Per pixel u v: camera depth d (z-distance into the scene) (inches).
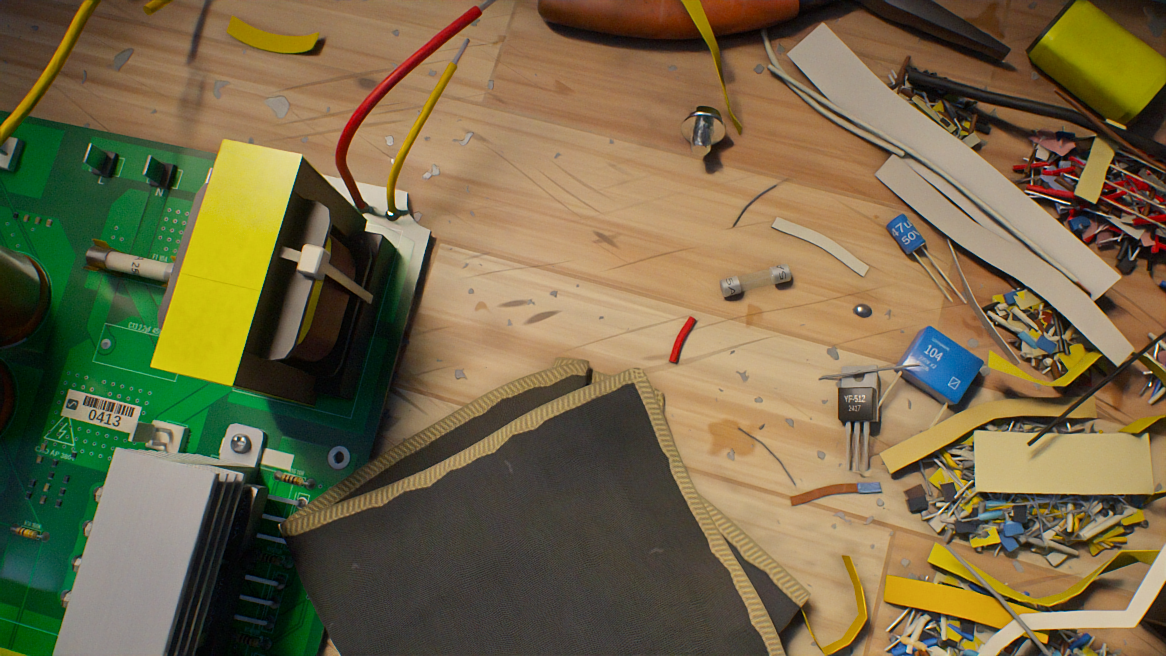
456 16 10.80
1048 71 9.99
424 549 9.22
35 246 10.41
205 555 7.99
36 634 9.54
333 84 10.73
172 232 10.33
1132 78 9.49
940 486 9.25
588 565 8.87
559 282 10.07
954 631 8.88
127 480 7.91
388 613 9.00
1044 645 8.59
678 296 9.96
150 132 10.77
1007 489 8.91
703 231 10.08
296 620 9.39
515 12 10.76
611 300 10.00
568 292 10.05
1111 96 9.58
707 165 10.23
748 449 9.58
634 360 9.85
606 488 9.21
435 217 10.32
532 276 10.11
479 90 10.59
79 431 9.94
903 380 9.62
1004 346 9.49
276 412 9.84
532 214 10.25
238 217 7.86
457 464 9.57
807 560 9.32
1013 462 8.96
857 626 8.99
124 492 7.89
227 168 7.96
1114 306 9.62
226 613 8.97
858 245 9.93
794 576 9.30
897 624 9.14
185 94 10.84
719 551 9.11
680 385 9.76
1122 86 9.50
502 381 9.90
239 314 7.70
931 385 9.26
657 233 10.11
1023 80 10.18
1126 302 9.62
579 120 10.43
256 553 9.52
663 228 10.12
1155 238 9.43
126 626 7.66
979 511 9.08
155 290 10.21
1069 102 9.34
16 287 9.69
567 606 8.80
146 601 7.69
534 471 9.23
